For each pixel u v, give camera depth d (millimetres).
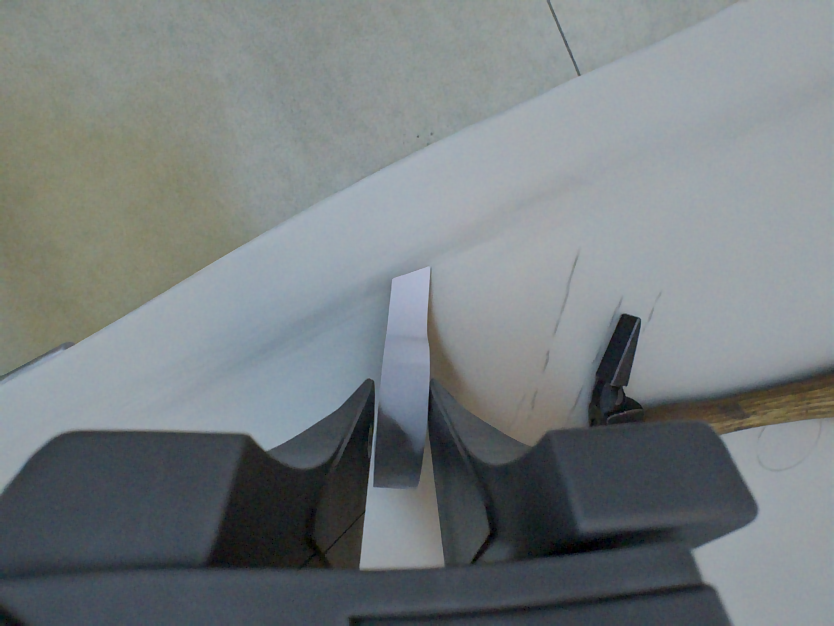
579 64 977
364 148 988
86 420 178
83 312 1019
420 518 207
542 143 166
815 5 161
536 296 183
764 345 201
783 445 220
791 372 207
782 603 255
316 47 916
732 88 166
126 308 1028
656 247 182
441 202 169
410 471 133
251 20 887
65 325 1023
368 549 210
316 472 62
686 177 175
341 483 80
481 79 969
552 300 184
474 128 163
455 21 928
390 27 920
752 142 173
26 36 857
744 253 187
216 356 176
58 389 173
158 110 917
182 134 936
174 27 875
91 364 172
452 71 959
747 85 167
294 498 50
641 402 202
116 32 867
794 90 169
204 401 181
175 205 977
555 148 167
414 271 173
